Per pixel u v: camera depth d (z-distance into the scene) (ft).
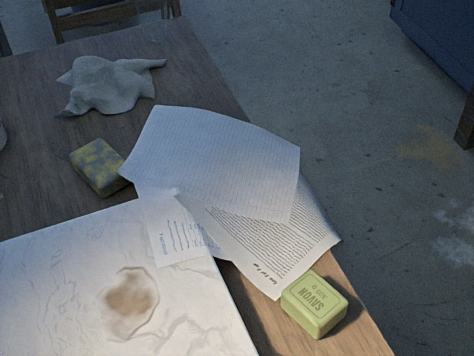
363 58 7.879
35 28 8.559
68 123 3.431
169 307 2.429
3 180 3.131
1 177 3.146
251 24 8.500
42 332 2.365
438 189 6.262
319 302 2.433
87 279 2.532
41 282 2.527
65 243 2.666
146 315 2.406
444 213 6.038
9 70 3.795
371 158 6.600
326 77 7.618
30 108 3.531
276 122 7.047
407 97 7.307
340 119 7.057
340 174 6.444
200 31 8.408
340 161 6.579
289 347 2.443
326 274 2.682
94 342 2.330
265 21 8.545
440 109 7.139
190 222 2.723
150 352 2.295
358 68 7.732
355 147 6.725
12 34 8.466
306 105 7.248
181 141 3.209
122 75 3.528
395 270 5.580
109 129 3.387
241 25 8.488
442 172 6.429
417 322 5.204
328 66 7.777
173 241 2.652
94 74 3.604
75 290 2.496
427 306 5.311
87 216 2.771
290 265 2.715
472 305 5.307
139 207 2.802
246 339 2.323
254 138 3.289
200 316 2.398
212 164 3.101
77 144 3.308
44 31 8.500
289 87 7.495
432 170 6.453
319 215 2.951
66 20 7.281
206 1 8.958
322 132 6.909
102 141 3.156
